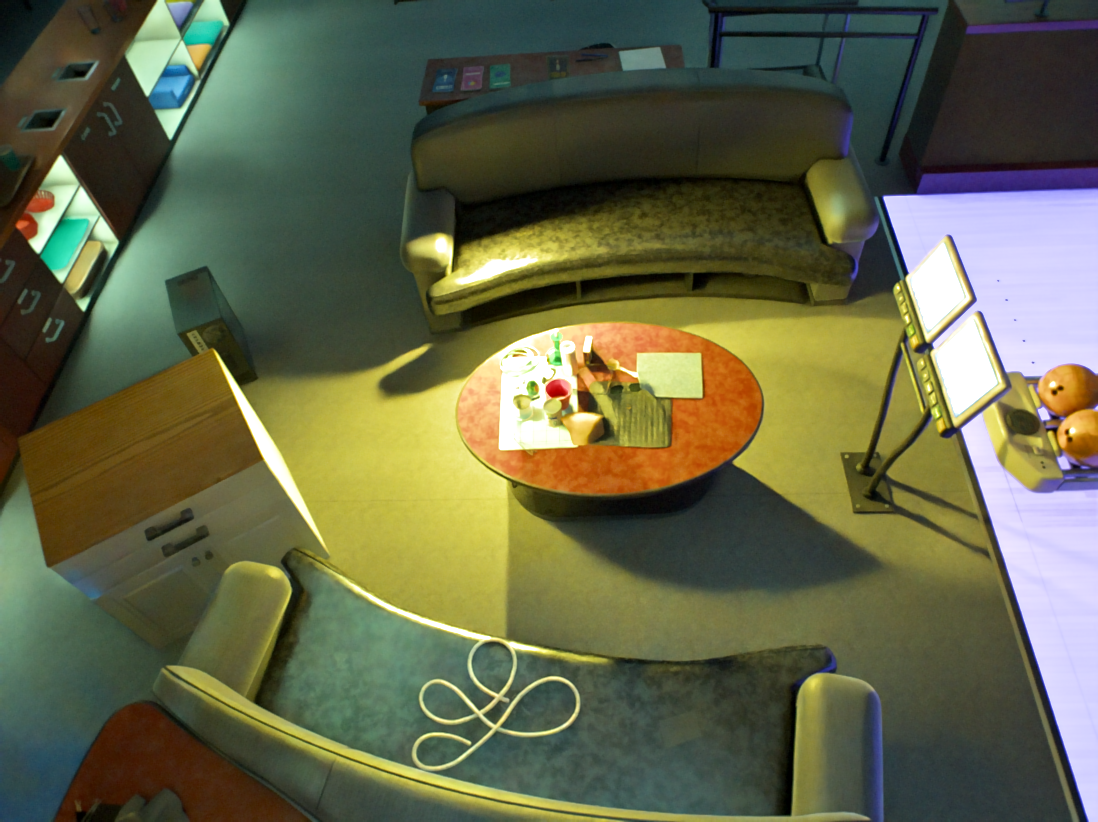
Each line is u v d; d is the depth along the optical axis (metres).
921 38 4.034
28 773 2.966
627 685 2.560
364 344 4.116
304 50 5.904
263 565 2.780
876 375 3.752
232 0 6.189
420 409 3.840
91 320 4.380
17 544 3.564
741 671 2.558
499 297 3.807
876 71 5.195
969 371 2.491
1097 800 2.640
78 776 2.191
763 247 3.689
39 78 4.569
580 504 3.274
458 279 3.715
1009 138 4.221
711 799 2.343
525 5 6.042
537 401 3.147
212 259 4.599
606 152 3.870
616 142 3.833
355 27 6.046
